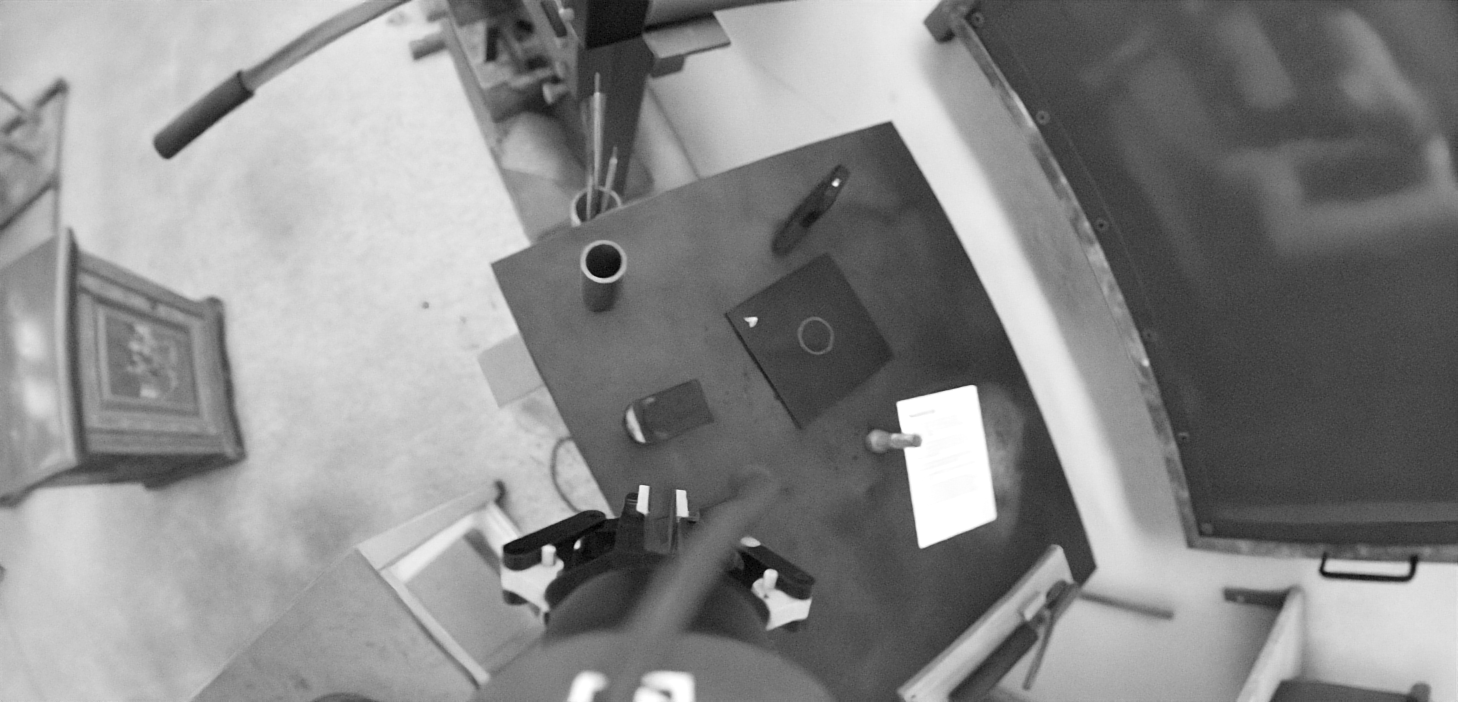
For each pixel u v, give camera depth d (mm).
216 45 1087
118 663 721
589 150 910
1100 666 797
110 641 727
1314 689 293
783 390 534
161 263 978
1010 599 564
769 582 196
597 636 95
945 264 633
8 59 687
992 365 629
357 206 1194
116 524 818
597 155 509
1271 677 339
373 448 1121
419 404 1174
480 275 1270
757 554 212
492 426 1220
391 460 1130
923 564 554
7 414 373
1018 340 729
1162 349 470
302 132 1166
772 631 494
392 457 1132
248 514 983
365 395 1135
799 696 90
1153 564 620
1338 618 329
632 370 500
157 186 988
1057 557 595
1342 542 299
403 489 1128
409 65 1290
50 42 788
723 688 83
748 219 563
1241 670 483
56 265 449
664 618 58
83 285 516
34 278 425
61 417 430
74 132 858
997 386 626
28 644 567
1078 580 624
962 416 600
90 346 534
